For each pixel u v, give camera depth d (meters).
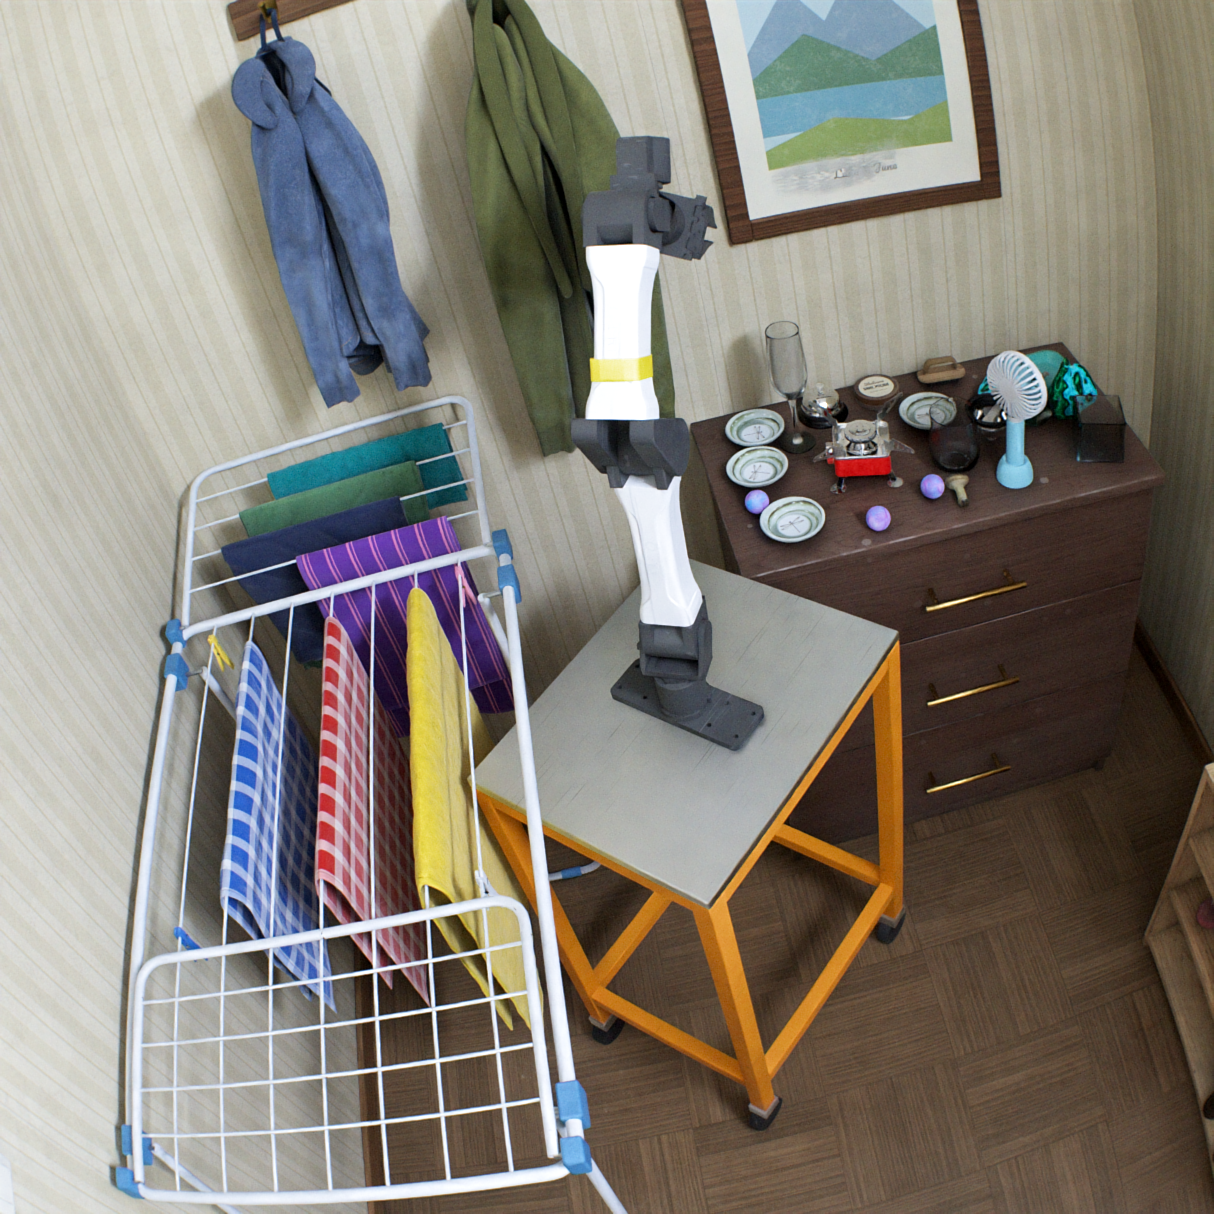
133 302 1.612
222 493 1.795
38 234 1.439
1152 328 1.892
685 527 2.086
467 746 1.631
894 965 2.005
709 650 1.406
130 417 1.733
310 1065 1.791
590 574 2.132
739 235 1.674
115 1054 1.183
